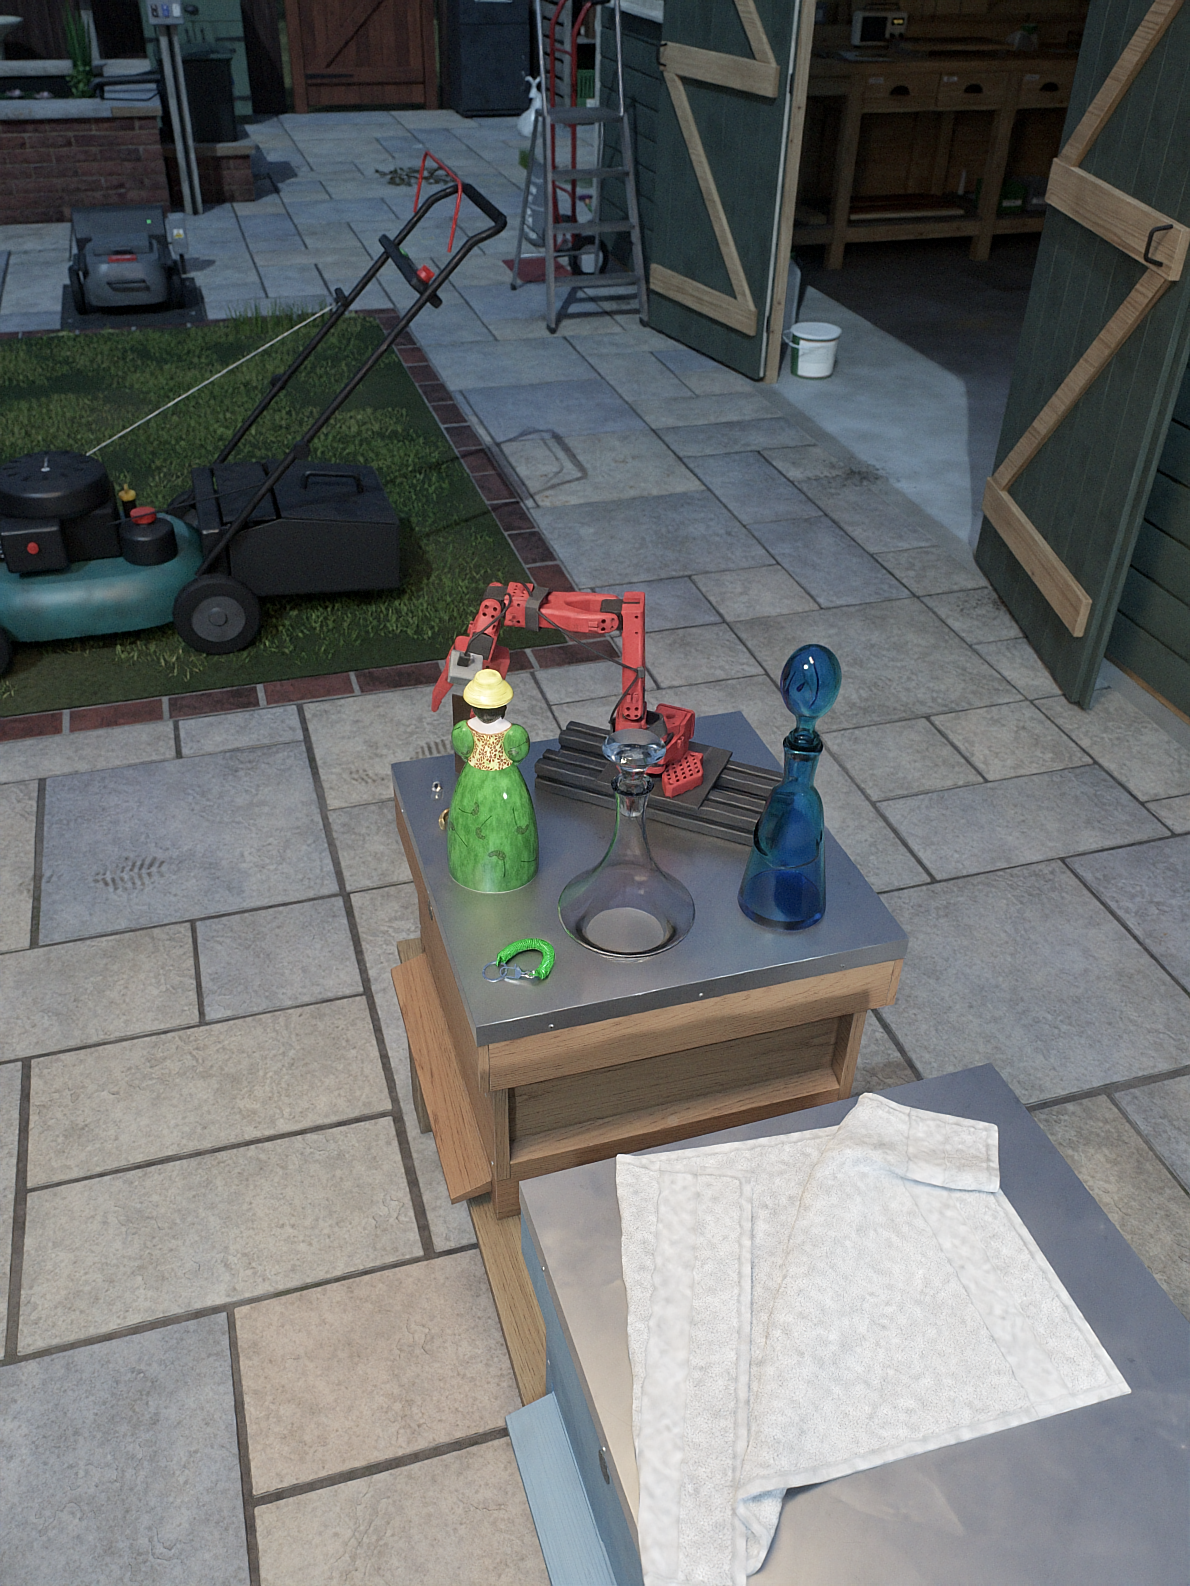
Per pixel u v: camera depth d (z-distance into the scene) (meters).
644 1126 1.577
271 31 9.619
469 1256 1.892
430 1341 1.782
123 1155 2.024
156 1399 1.708
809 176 6.858
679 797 1.614
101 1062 2.178
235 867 2.599
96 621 3.173
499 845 1.492
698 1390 1.042
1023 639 3.430
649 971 1.428
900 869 2.636
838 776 2.899
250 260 6.396
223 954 2.396
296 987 2.330
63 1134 2.055
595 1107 1.560
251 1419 1.689
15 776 2.837
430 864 1.571
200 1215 1.938
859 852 2.679
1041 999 2.344
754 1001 1.465
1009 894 2.580
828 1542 0.957
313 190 7.726
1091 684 3.075
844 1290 1.114
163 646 3.300
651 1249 1.144
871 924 1.499
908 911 2.532
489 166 8.421
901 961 1.502
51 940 2.416
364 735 2.996
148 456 4.315
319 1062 2.188
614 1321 1.098
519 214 7.328
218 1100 2.117
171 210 7.232
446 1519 1.594
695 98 4.886
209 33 9.063
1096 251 2.967
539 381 5.023
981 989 2.361
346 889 2.558
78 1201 1.954
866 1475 0.998
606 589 3.615
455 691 3.162
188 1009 2.280
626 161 5.414
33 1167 2.003
